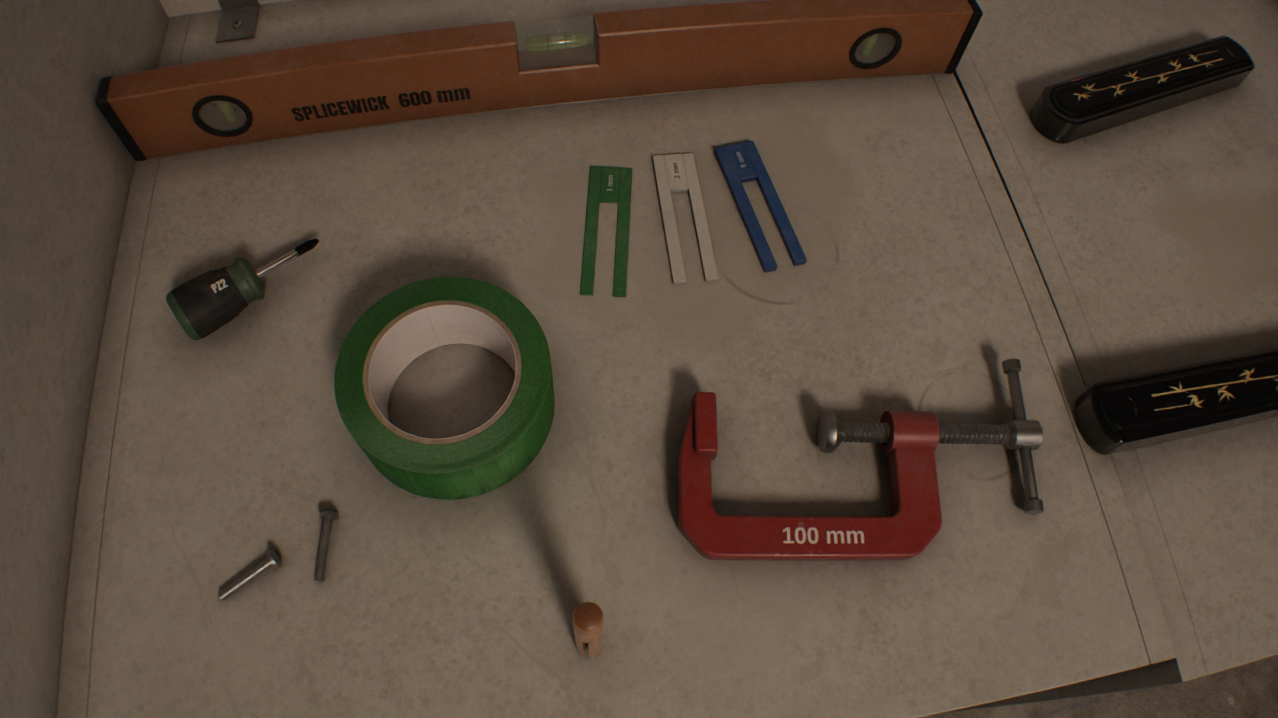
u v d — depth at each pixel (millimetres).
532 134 546
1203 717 1187
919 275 506
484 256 501
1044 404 469
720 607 413
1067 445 458
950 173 544
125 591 404
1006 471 449
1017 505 441
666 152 542
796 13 523
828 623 410
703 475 425
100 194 479
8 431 369
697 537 413
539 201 521
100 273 474
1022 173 550
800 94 571
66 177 440
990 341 487
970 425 444
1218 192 554
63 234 434
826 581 420
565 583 416
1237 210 548
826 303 494
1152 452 462
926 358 480
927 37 549
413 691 389
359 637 400
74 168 450
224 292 455
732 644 404
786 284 499
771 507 437
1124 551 430
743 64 550
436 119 549
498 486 435
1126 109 555
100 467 433
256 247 500
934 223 524
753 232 509
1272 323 506
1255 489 453
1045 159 557
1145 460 460
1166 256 525
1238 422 458
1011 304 499
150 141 514
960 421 462
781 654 403
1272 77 616
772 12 523
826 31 532
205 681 386
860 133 556
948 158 550
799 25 524
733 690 395
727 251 508
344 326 477
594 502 435
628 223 514
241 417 449
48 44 423
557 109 556
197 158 531
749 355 477
